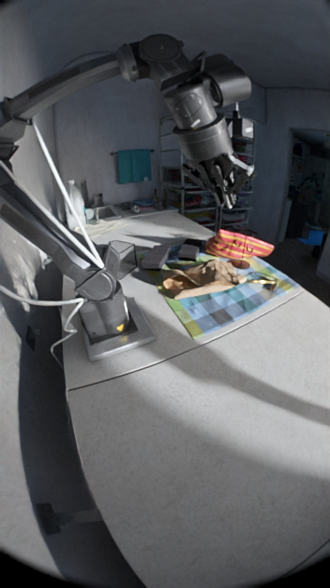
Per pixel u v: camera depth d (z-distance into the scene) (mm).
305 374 261
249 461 162
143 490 138
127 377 286
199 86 149
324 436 160
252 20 407
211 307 423
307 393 230
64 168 1622
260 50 822
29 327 422
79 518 100
